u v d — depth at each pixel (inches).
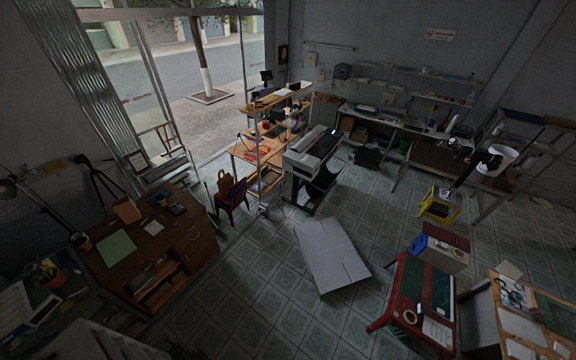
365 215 119.81
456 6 111.49
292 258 98.32
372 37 141.76
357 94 168.72
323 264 92.32
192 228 73.21
